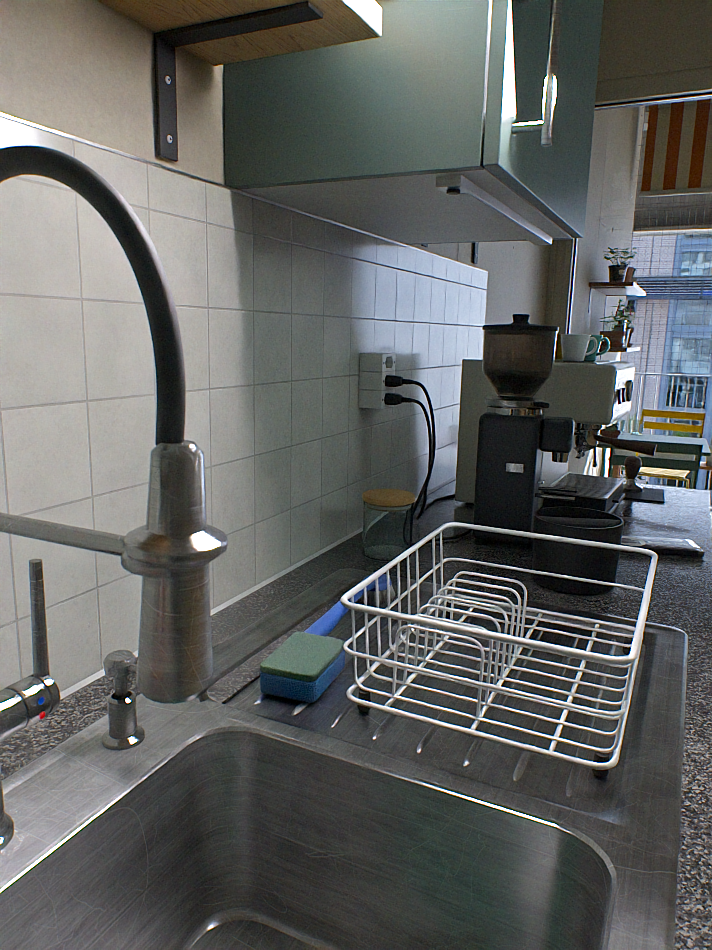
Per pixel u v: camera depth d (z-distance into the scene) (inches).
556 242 105.89
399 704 28.50
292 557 44.31
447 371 67.70
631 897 18.72
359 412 50.87
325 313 44.72
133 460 30.66
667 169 191.51
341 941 25.57
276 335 39.85
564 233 47.43
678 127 188.84
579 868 21.12
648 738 26.22
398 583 31.79
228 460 37.00
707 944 17.43
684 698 29.27
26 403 25.43
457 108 29.21
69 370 27.01
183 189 31.64
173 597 14.39
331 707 28.36
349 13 27.16
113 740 24.88
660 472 176.74
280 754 25.85
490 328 47.59
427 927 23.93
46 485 26.62
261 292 38.05
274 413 40.56
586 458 170.59
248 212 36.21
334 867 25.35
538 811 22.04
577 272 130.19
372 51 30.37
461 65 28.85
